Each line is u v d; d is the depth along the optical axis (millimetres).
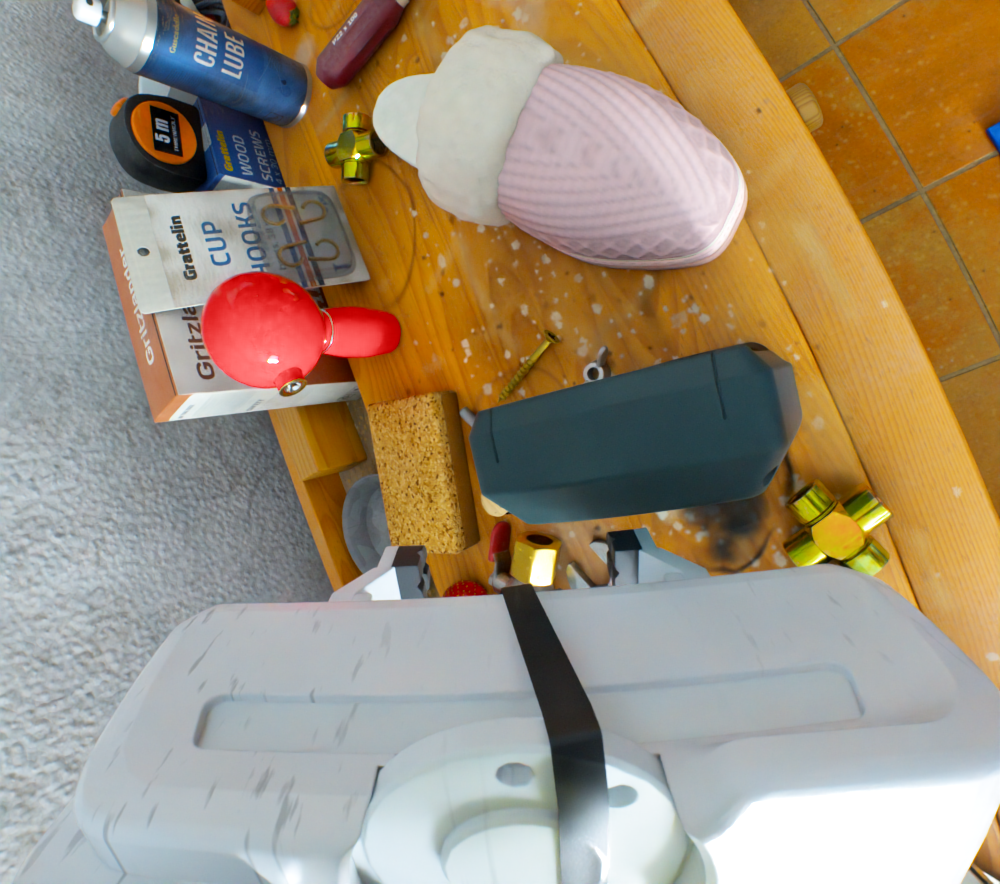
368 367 410
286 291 287
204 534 432
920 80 786
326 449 454
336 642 129
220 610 146
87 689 324
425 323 374
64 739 301
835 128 870
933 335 834
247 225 359
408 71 354
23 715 291
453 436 356
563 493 158
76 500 364
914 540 228
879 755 72
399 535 375
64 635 327
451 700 111
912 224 828
